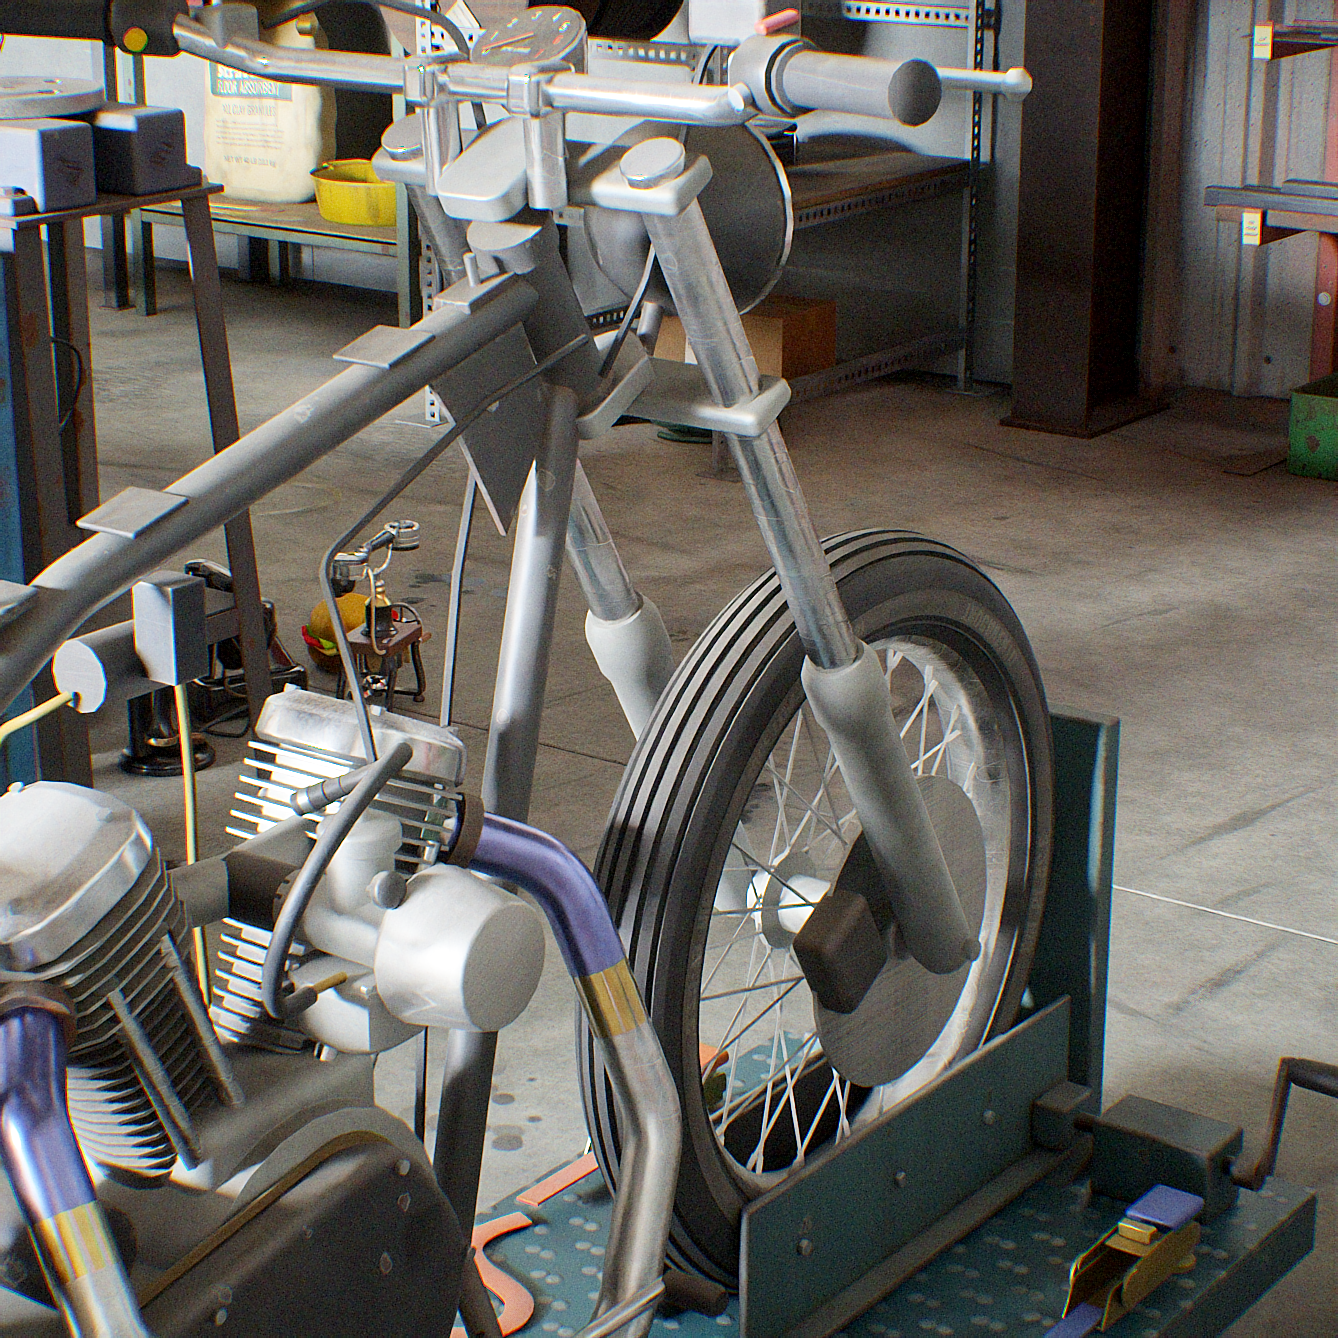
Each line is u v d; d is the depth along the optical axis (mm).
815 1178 2536
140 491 1859
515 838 2089
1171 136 6519
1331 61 6166
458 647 5012
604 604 2417
